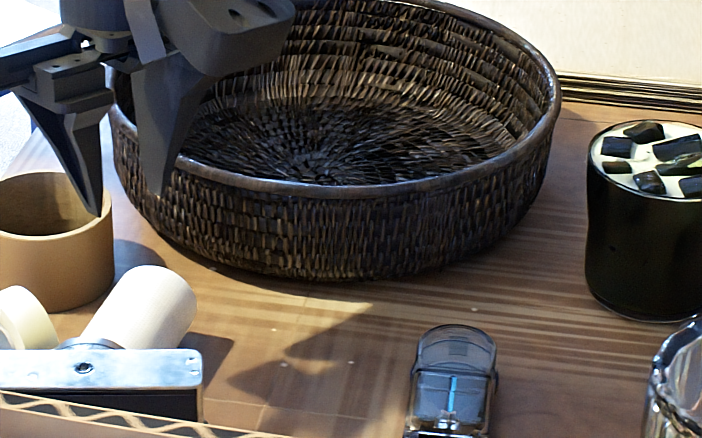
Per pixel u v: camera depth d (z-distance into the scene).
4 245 0.890
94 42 0.799
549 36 1.179
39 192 0.957
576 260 0.954
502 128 1.072
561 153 1.070
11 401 0.173
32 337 0.810
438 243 0.913
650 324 0.894
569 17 1.209
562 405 0.831
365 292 0.926
